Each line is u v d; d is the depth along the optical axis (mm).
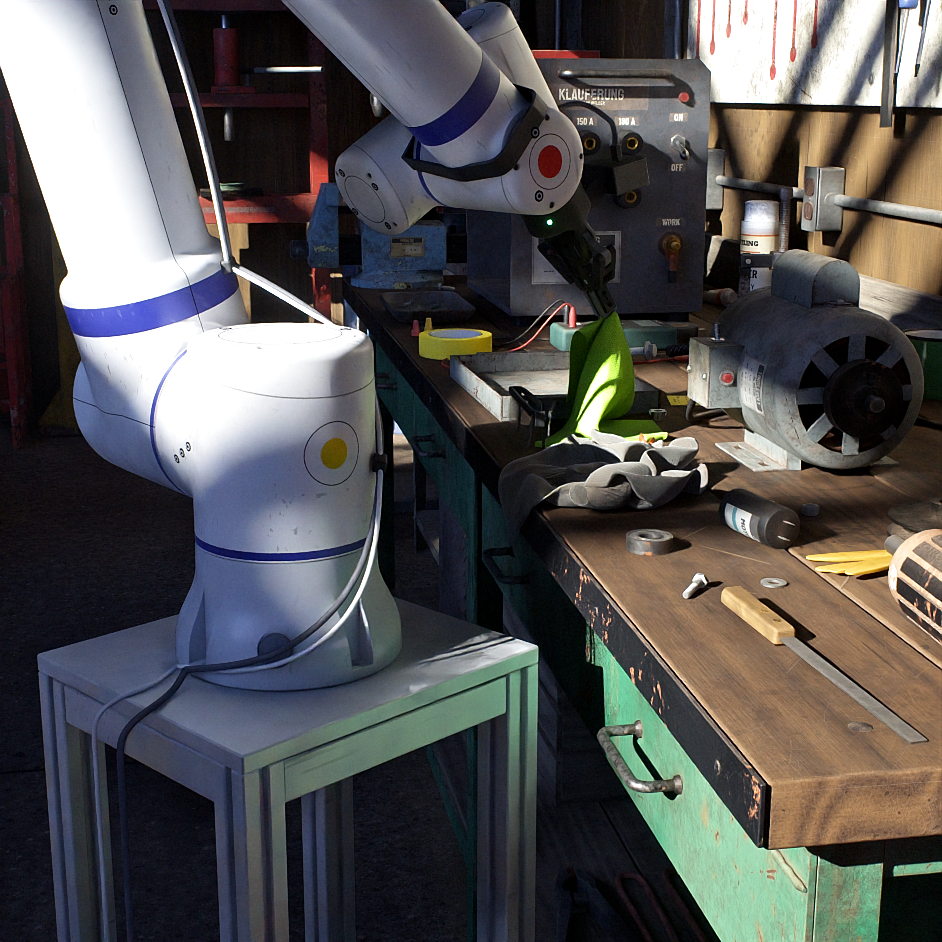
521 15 4780
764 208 2552
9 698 3286
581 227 1647
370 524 1273
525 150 1379
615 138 1673
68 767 1339
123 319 1320
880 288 2299
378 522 1270
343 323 5935
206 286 1340
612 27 3769
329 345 1233
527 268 2485
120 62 1263
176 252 1329
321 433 1235
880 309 2302
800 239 2657
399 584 4050
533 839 1407
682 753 1197
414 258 3035
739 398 1602
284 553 1249
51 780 1363
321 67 5253
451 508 2263
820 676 1019
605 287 1710
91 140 1271
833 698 982
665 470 1509
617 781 2329
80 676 1293
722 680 1012
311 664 1255
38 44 1240
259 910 1176
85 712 1300
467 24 1543
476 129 1358
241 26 5826
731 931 1097
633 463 1397
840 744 913
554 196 1411
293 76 5906
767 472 1564
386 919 2414
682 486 1413
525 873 1408
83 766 1359
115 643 1367
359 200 1529
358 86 5959
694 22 3092
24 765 2961
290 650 1247
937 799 888
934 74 2108
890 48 2220
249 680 1256
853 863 932
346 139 6000
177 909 2442
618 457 1517
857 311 1514
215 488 1253
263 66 5876
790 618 1131
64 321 5755
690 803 1180
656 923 1991
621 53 3701
